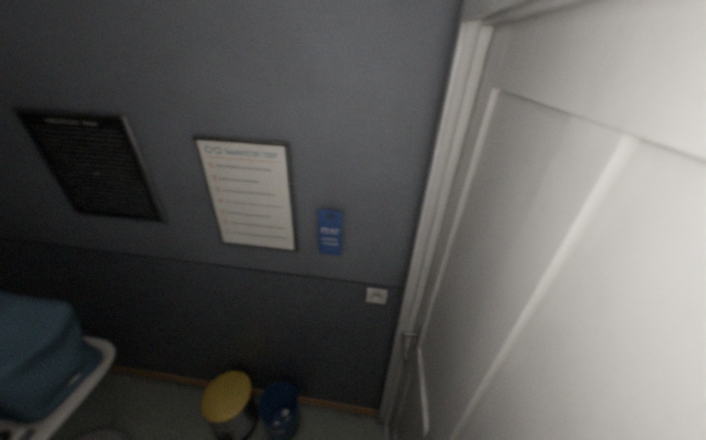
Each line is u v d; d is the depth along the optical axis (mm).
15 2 745
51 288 1484
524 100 458
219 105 819
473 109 674
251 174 919
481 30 592
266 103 797
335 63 717
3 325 947
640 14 243
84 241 1238
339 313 1259
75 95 866
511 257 423
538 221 363
